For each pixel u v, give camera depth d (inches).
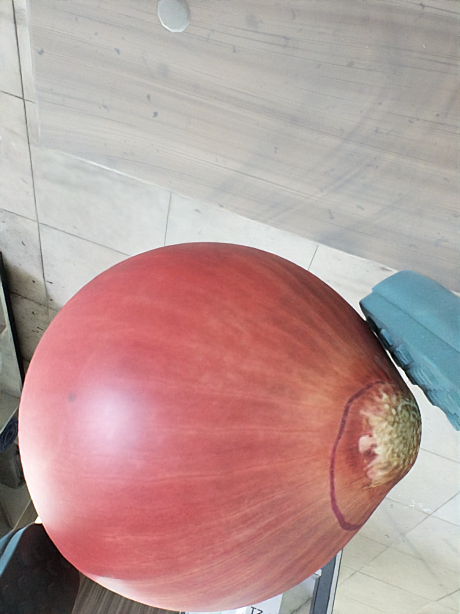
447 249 10.27
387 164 9.46
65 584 4.12
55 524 3.54
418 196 9.70
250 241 56.85
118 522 3.16
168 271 3.61
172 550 3.12
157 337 3.25
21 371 91.57
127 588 3.41
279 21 8.37
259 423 3.04
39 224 65.29
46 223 64.77
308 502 3.08
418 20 7.78
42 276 72.38
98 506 3.20
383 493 3.23
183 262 3.68
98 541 3.28
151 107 10.12
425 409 67.00
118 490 3.12
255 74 9.07
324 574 60.66
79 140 11.18
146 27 9.09
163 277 3.56
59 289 73.24
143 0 8.79
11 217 66.00
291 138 9.68
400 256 10.72
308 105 9.16
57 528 3.54
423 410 67.25
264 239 56.07
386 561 100.89
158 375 3.15
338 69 8.60
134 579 3.29
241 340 3.21
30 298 76.88
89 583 117.50
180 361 3.16
